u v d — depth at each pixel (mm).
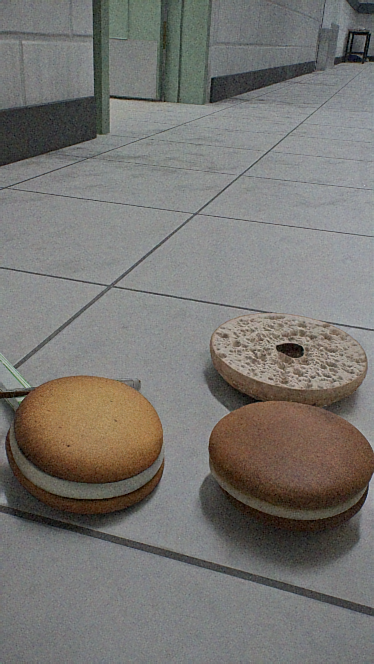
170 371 438
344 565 284
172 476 333
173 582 269
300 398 383
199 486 327
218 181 1044
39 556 278
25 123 1099
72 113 1262
